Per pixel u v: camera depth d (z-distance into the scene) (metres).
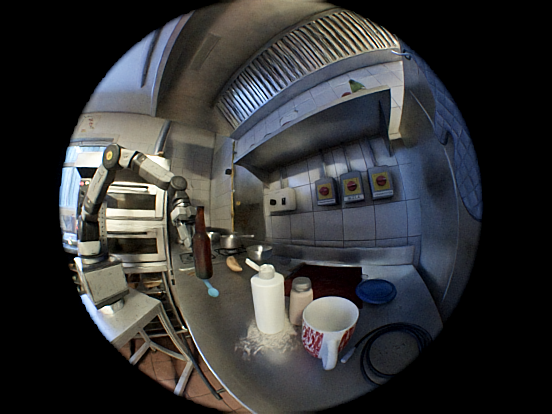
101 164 0.131
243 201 1.032
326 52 0.305
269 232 0.815
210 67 0.519
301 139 0.480
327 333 0.083
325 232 0.552
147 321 0.188
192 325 0.149
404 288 0.156
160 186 0.329
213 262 0.590
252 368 0.073
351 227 0.466
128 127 0.695
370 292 0.202
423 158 0.156
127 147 0.754
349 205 0.478
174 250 0.776
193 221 0.381
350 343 0.093
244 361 0.086
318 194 0.512
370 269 0.341
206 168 1.685
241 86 0.703
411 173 0.273
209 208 1.676
